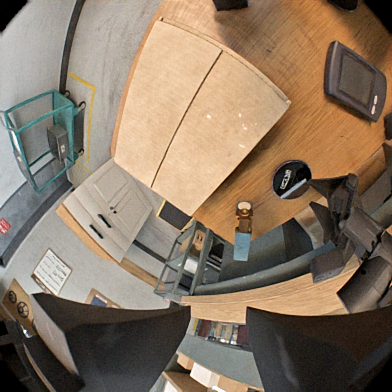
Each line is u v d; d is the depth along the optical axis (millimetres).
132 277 2154
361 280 74
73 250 1755
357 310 59
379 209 158
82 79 861
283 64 146
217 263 1790
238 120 141
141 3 412
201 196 227
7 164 594
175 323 54
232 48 157
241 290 486
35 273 1105
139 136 189
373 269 65
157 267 2519
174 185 229
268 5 85
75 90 948
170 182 227
